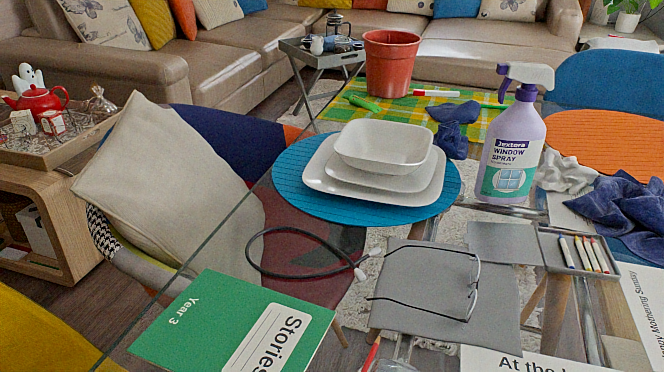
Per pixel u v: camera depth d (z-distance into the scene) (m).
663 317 0.629
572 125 1.129
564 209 0.848
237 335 0.587
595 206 0.806
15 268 1.726
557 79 1.446
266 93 3.155
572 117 1.171
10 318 0.706
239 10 3.435
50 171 1.518
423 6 3.653
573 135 1.080
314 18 3.765
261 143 1.298
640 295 0.663
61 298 1.643
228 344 0.575
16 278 1.725
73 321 1.556
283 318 0.612
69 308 1.604
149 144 0.925
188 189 0.916
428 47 2.971
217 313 0.617
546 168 0.922
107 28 2.398
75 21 2.313
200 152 1.032
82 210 1.613
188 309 0.622
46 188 1.468
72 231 1.587
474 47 2.973
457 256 0.729
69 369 0.764
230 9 3.321
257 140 1.295
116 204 0.794
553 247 0.751
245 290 0.654
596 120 1.157
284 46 2.745
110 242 0.862
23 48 2.252
